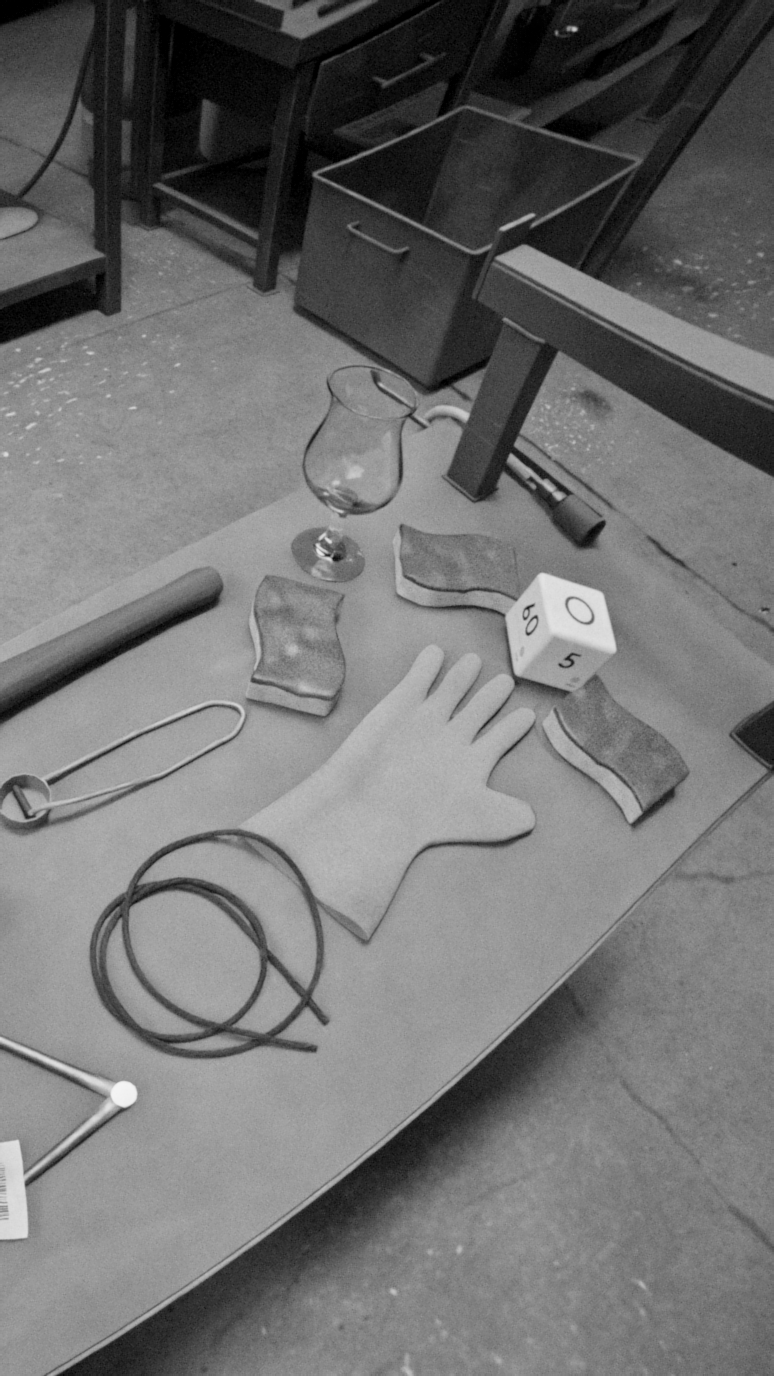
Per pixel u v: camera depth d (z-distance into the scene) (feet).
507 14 7.575
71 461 4.929
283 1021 1.782
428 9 4.430
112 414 5.100
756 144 6.097
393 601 2.246
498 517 2.364
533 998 1.757
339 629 2.217
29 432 5.075
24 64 8.195
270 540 2.366
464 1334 2.839
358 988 1.814
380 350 5.080
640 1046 3.228
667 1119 3.084
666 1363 2.721
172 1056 1.793
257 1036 1.763
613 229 4.723
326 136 6.080
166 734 2.120
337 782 1.988
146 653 2.227
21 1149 1.738
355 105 4.626
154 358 5.344
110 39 3.921
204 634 2.239
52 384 5.279
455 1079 1.705
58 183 6.713
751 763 1.944
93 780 2.083
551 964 1.784
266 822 1.957
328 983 1.826
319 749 2.069
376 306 4.858
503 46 6.175
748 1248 2.853
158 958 1.887
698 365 1.608
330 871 1.921
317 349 5.323
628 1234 2.916
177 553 2.366
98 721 2.151
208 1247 1.617
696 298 5.396
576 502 2.252
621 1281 2.847
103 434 5.019
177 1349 2.950
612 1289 2.839
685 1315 2.778
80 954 1.906
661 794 1.841
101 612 2.295
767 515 4.442
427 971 1.813
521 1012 1.747
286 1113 1.718
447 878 1.899
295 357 5.287
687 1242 2.879
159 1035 1.798
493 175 4.898
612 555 2.278
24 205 5.592
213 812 2.022
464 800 1.945
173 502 4.723
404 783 1.998
